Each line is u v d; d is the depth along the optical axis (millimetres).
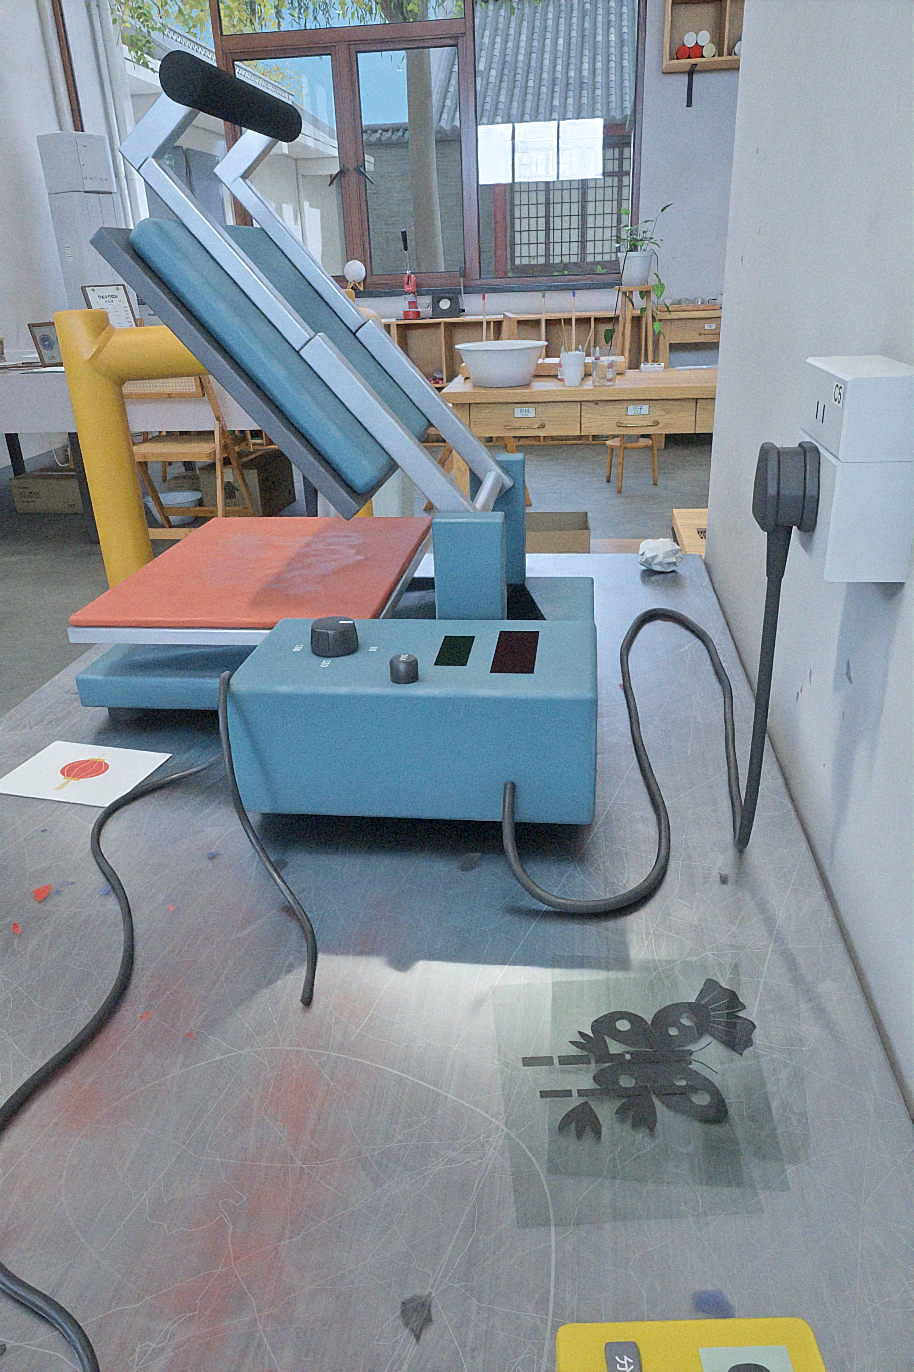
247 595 727
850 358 450
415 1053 424
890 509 404
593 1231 345
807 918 500
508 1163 371
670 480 5135
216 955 490
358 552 825
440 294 6268
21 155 5768
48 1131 394
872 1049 417
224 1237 348
